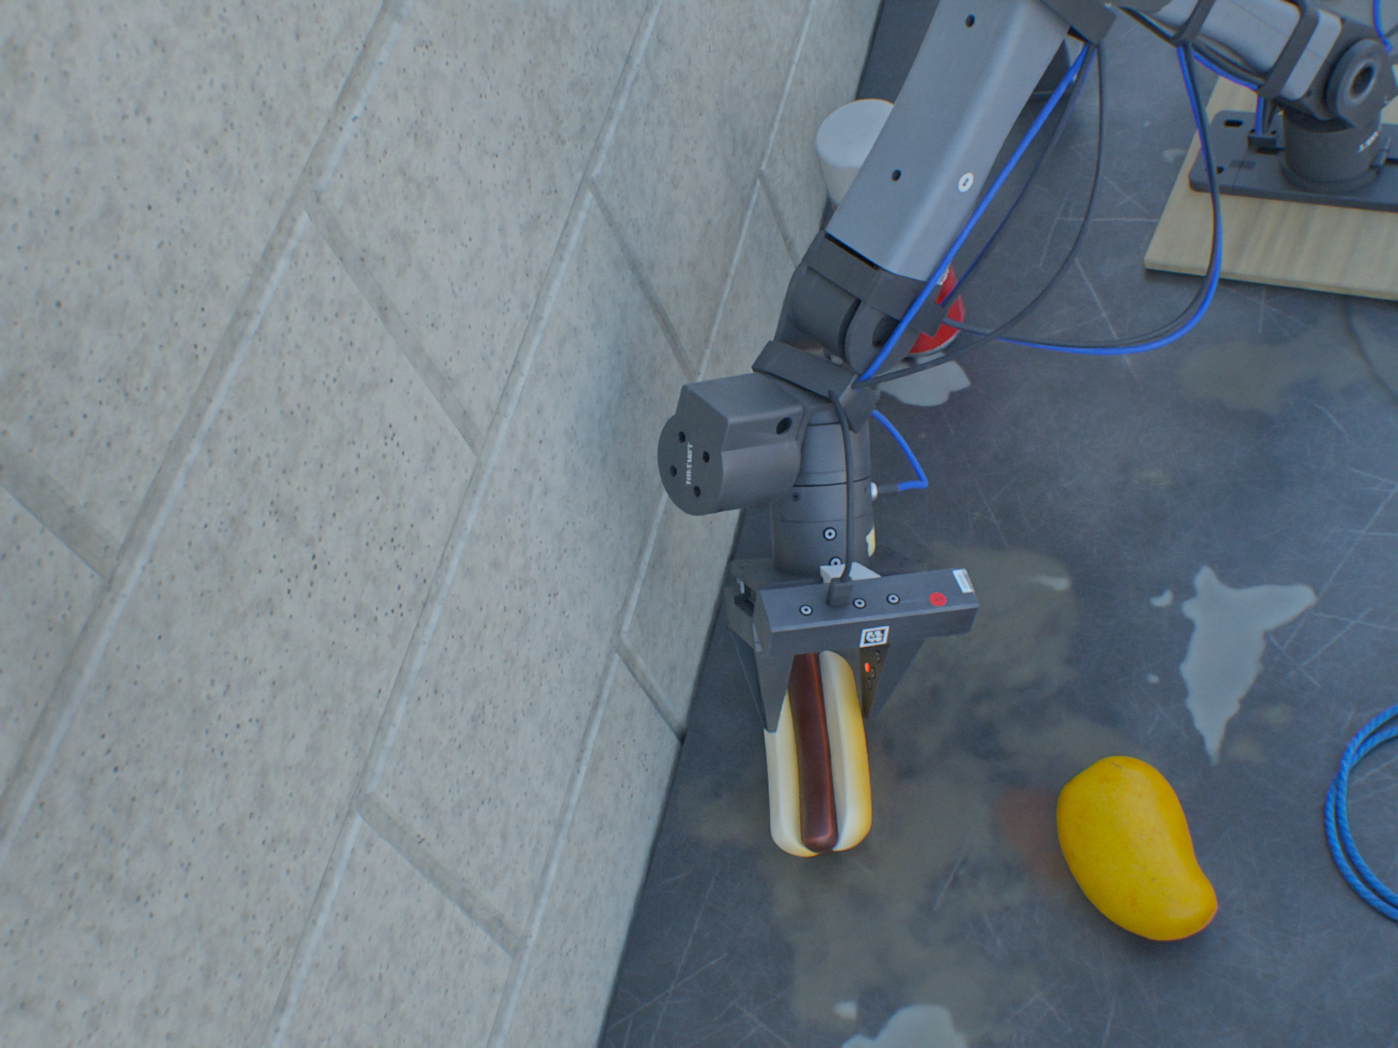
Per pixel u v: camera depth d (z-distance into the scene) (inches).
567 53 39.01
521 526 37.60
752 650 42.54
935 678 44.27
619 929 42.83
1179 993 37.89
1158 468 45.69
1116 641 43.22
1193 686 41.87
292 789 30.29
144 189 26.35
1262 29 41.28
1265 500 44.12
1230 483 44.73
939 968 39.94
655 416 43.91
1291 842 38.98
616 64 41.32
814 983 40.70
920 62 37.48
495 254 36.30
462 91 34.87
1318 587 42.29
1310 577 42.51
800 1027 40.20
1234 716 41.10
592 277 40.41
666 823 44.39
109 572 26.14
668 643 45.08
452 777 35.24
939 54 37.12
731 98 47.97
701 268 46.35
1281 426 45.21
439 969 35.04
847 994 40.29
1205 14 39.43
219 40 27.87
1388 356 45.37
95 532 25.77
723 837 43.64
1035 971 39.18
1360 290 46.44
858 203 38.21
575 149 39.50
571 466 39.69
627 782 43.01
